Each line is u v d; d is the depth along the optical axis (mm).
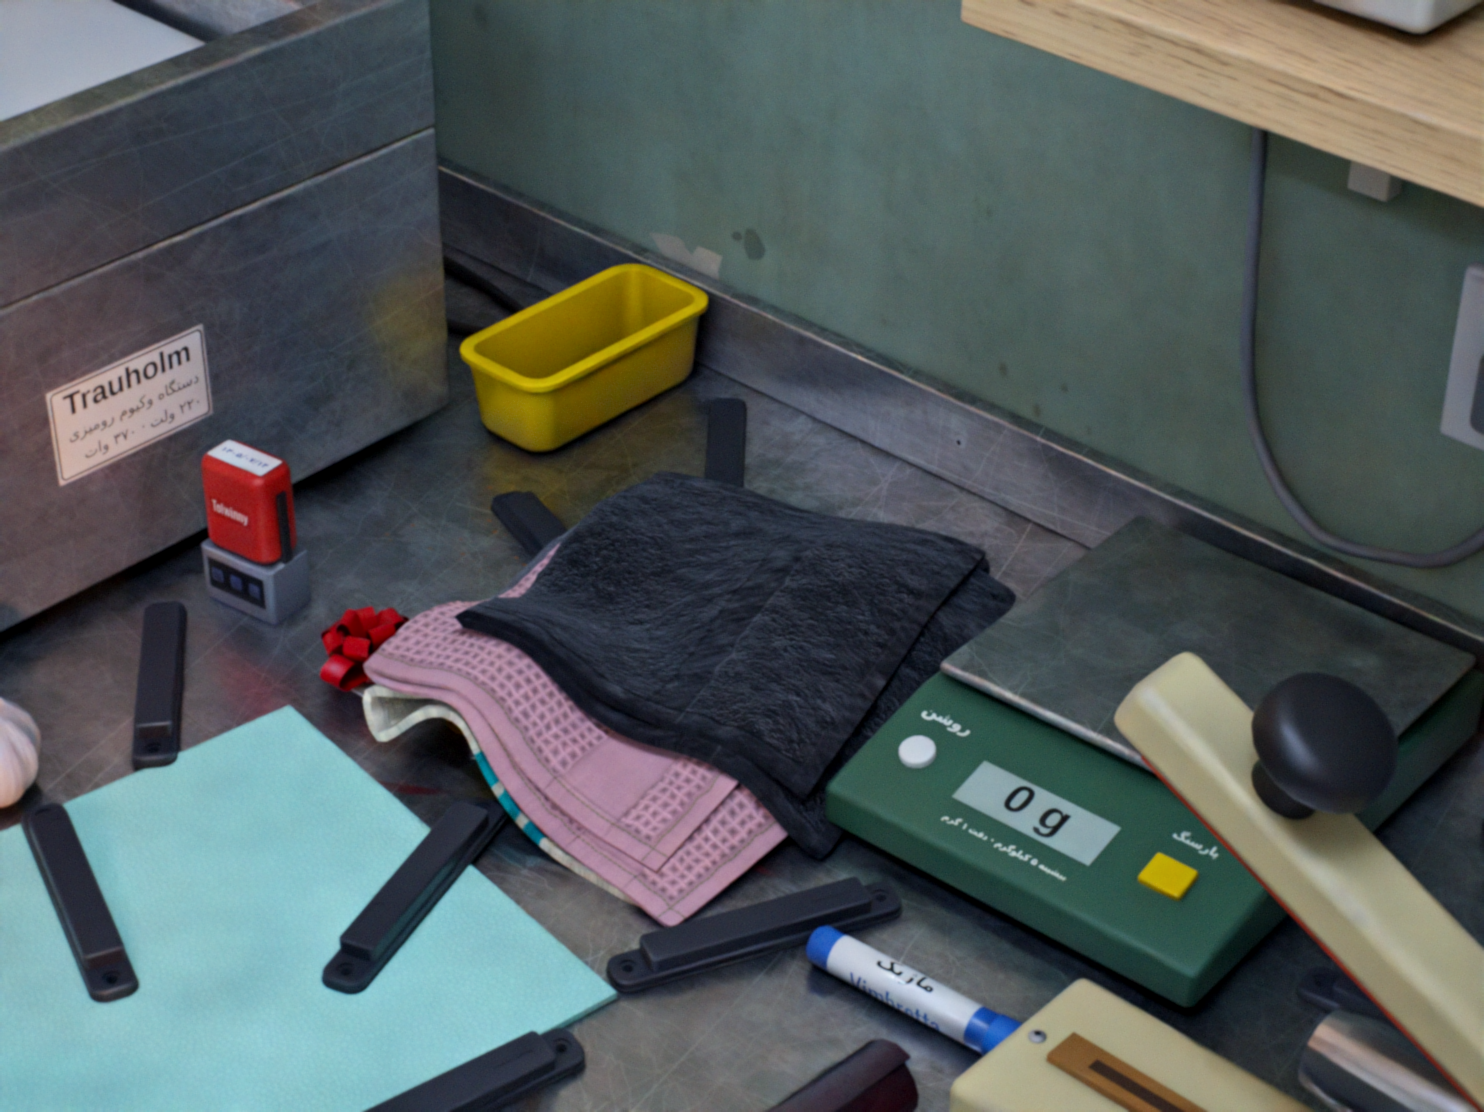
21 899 1196
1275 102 955
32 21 1434
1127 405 1389
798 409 1537
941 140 1401
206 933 1179
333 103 1367
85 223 1282
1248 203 1260
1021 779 1214
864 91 1424
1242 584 1311
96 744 1290
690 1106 1103
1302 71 945
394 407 1482
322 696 1322
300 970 1161
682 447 1506
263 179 1352
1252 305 1282
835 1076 1073
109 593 1390
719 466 1466
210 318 1361
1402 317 1254
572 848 1216
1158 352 1361
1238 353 1327
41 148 1248
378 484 1474
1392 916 876
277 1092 1103
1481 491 1264
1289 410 1320
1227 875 1163
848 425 1514
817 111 1453
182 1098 1100
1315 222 1266
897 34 1392
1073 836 1188
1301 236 1274
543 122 1607
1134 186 1329
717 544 1368
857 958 1151
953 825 1202
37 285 1276
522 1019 1138
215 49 1319
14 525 1320
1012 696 1239
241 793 1256
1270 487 1347
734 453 1476
